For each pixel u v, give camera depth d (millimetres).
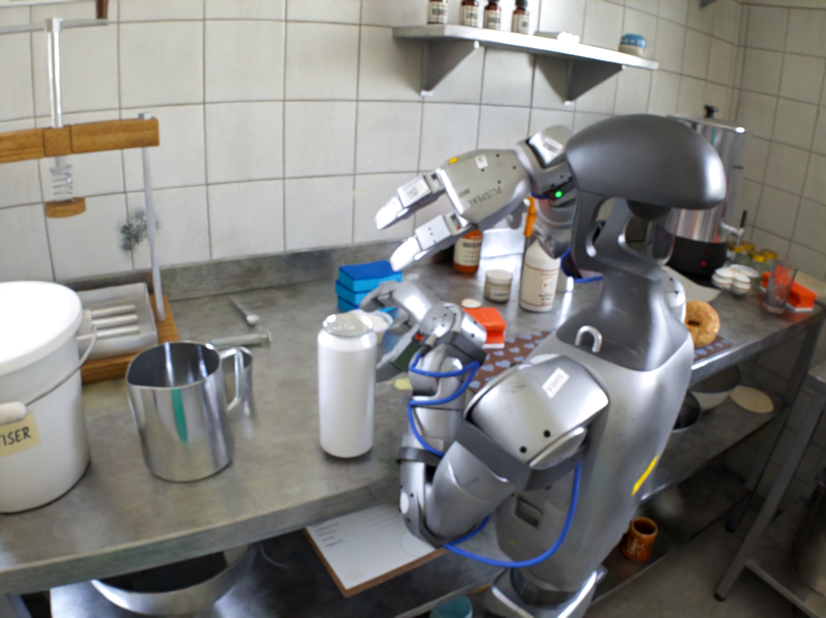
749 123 1627
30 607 1093
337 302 1044
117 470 594
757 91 1571
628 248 512
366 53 1048
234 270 1067
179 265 1012
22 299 555
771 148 1572
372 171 1157
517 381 415
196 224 1022
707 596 1419
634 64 1128
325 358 602
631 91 1426
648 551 1328
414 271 1246
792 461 1180
